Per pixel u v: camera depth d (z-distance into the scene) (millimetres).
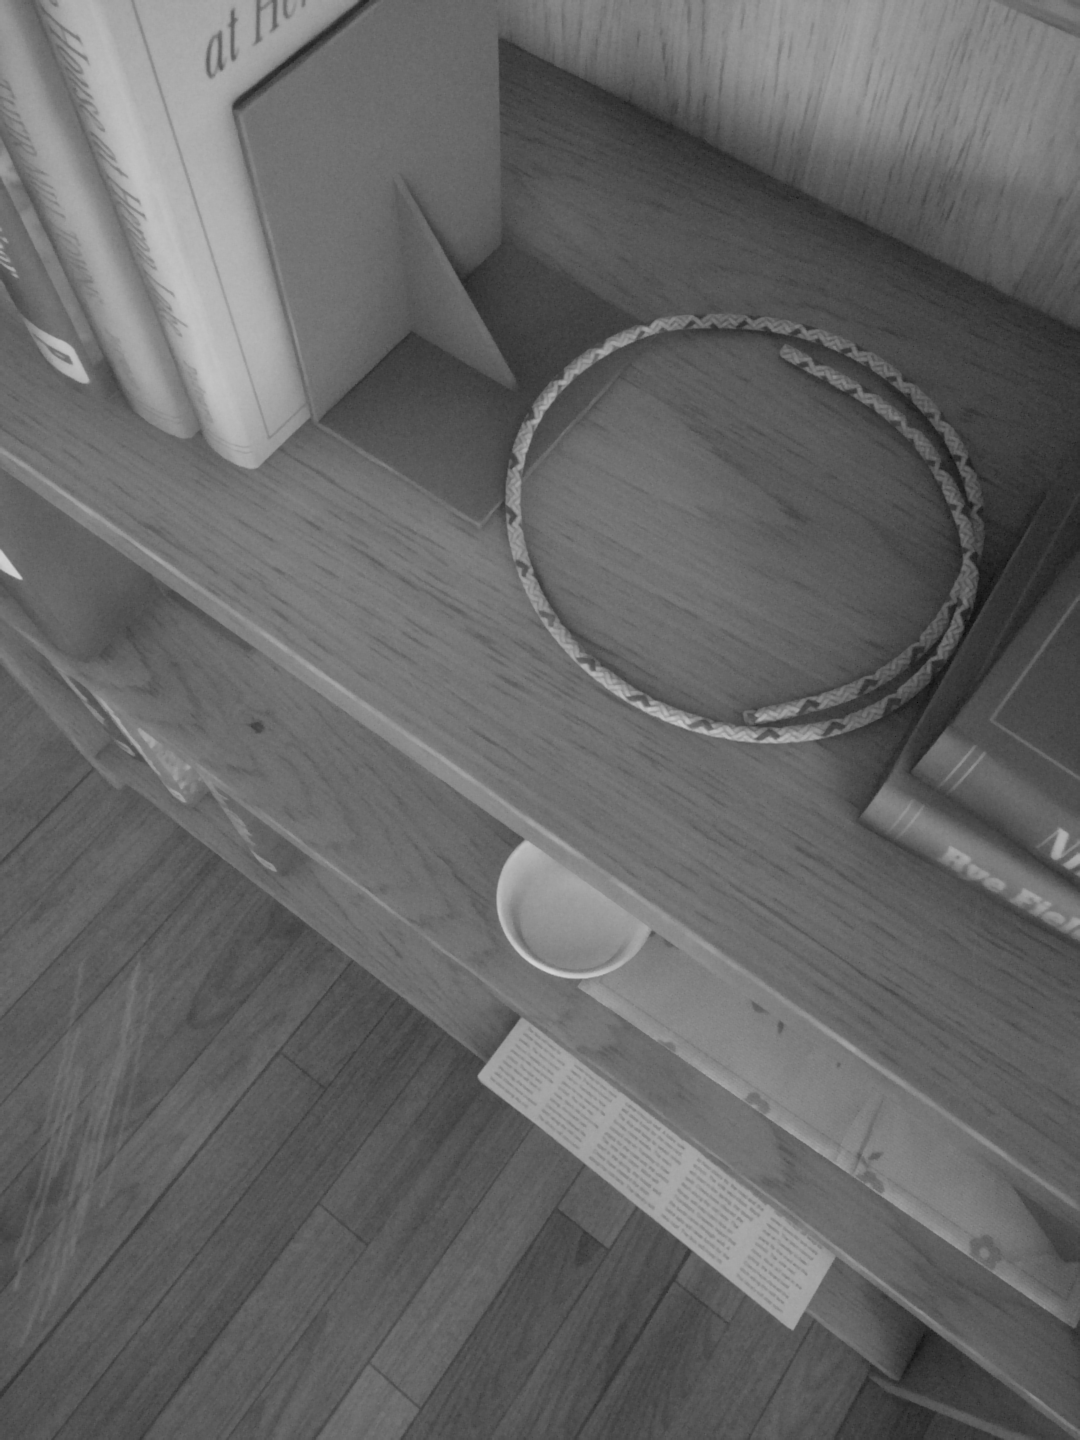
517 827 360
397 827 684
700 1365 945
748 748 359
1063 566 351
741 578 386
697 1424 927
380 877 671
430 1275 970
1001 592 349
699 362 425
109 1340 947
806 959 332
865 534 394
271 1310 958
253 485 399
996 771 293
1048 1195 310
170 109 283
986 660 339
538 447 404
